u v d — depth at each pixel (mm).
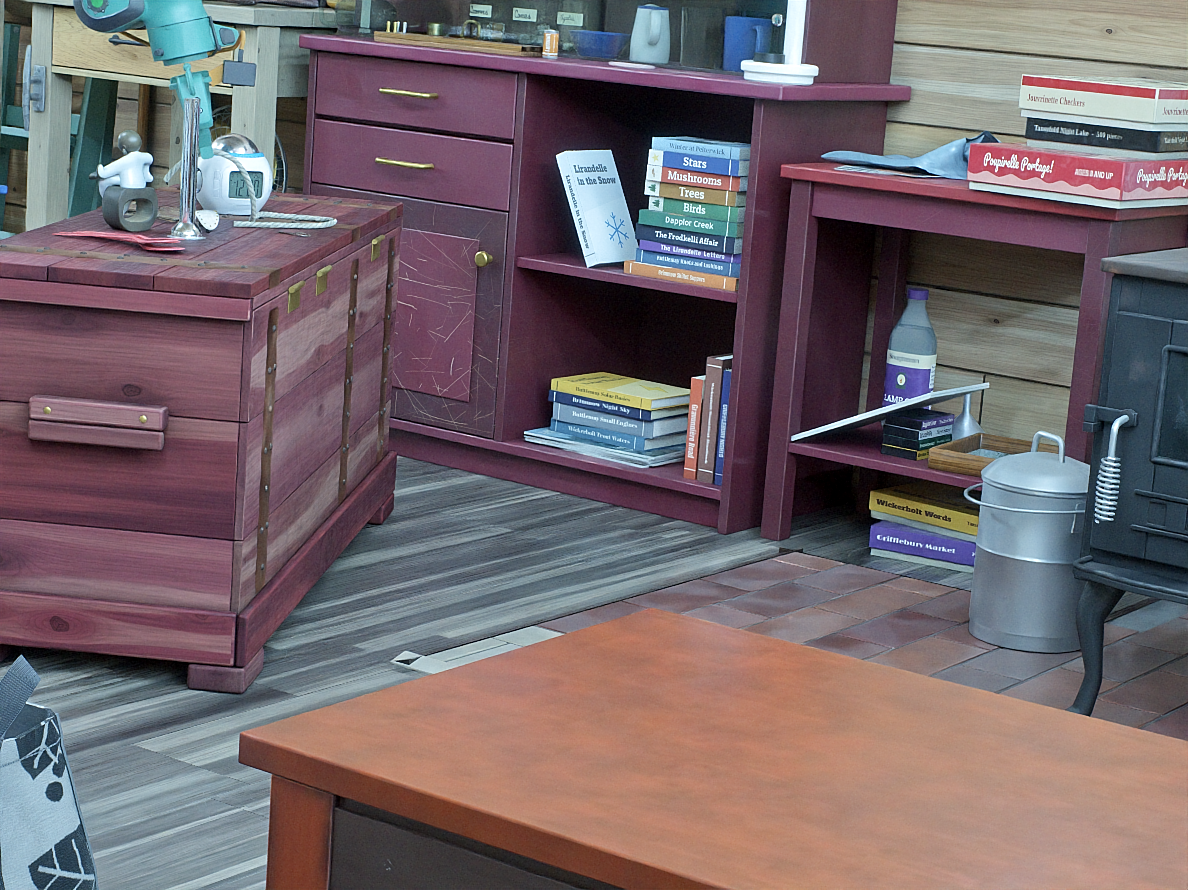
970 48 4275
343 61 4556
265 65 4628
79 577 3102
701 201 4166
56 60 4920
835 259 4317
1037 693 3334
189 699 3066
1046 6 4181
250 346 3027
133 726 2947
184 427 3053
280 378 3213
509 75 4336
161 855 2545
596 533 4121
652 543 4080
